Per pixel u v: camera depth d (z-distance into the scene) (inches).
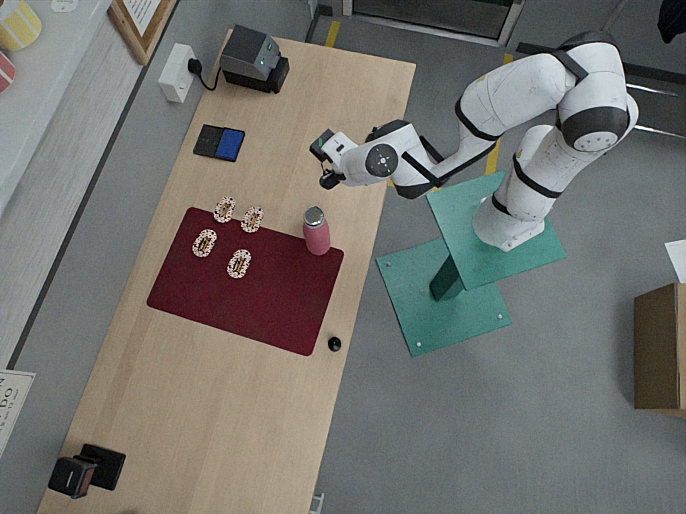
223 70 59.19
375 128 39.44
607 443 80.38
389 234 92.64
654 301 81.56
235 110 60.15
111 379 49.75
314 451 47.44
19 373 39.20
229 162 57.80
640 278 89.55
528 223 53.44
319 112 59.98
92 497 46.18
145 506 45.91
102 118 42.63
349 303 52.19
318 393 49.20
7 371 37.77
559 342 85.85
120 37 42.46
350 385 83.70
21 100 24.79
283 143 58.59
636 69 102.59
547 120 100.64
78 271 44.22
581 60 30.84
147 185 52.98
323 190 56.53
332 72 61.91
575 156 37.14
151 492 46.31
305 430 48.07
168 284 52.82
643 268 90.17
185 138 58.90
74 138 39.63
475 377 84.00
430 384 83.67
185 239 54.50
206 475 46.78
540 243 56.26
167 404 48.93
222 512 45.73
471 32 106.92
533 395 82.97
